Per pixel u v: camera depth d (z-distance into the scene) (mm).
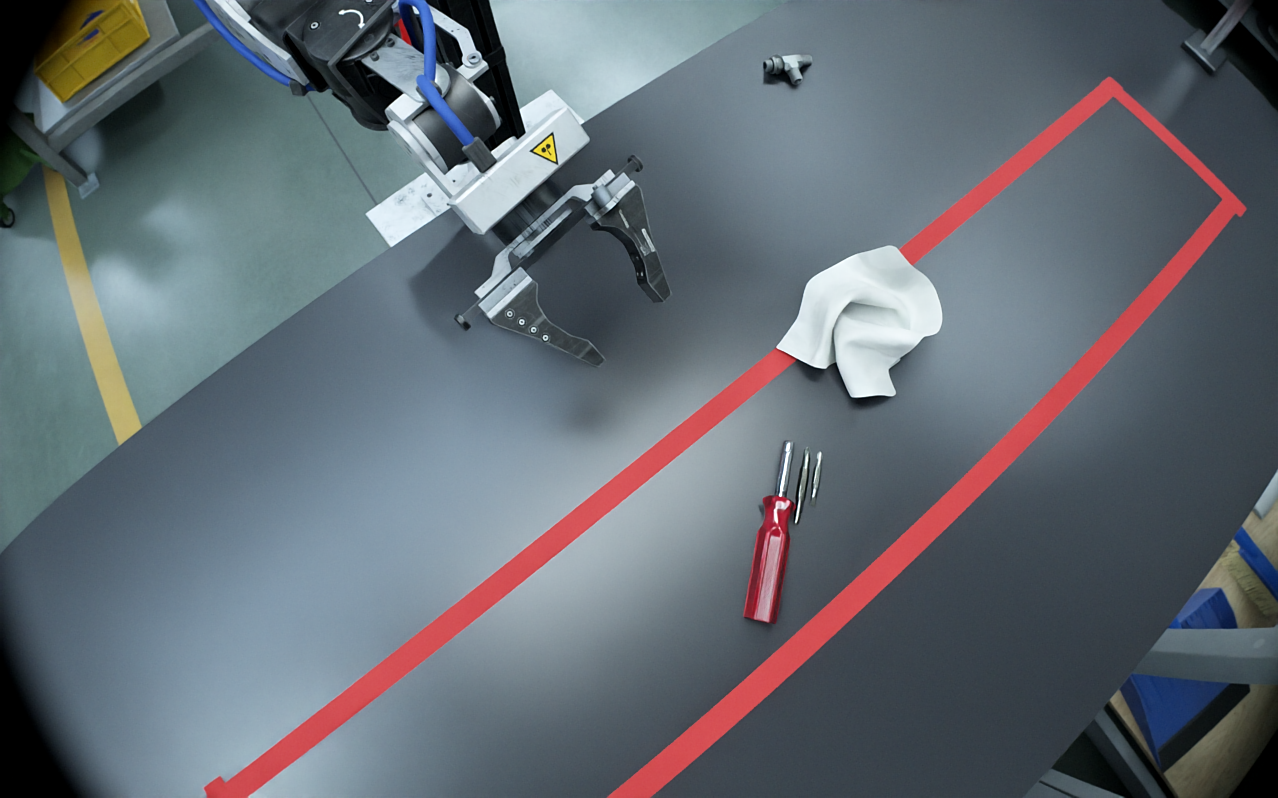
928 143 678
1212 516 549
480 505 555
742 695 507
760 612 503
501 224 417
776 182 661
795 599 531
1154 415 581
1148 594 528
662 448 571
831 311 558
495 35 602
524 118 983
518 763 490
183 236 1465
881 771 487
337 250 1446
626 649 518
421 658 515
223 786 477
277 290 1415
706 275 626
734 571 538
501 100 689
